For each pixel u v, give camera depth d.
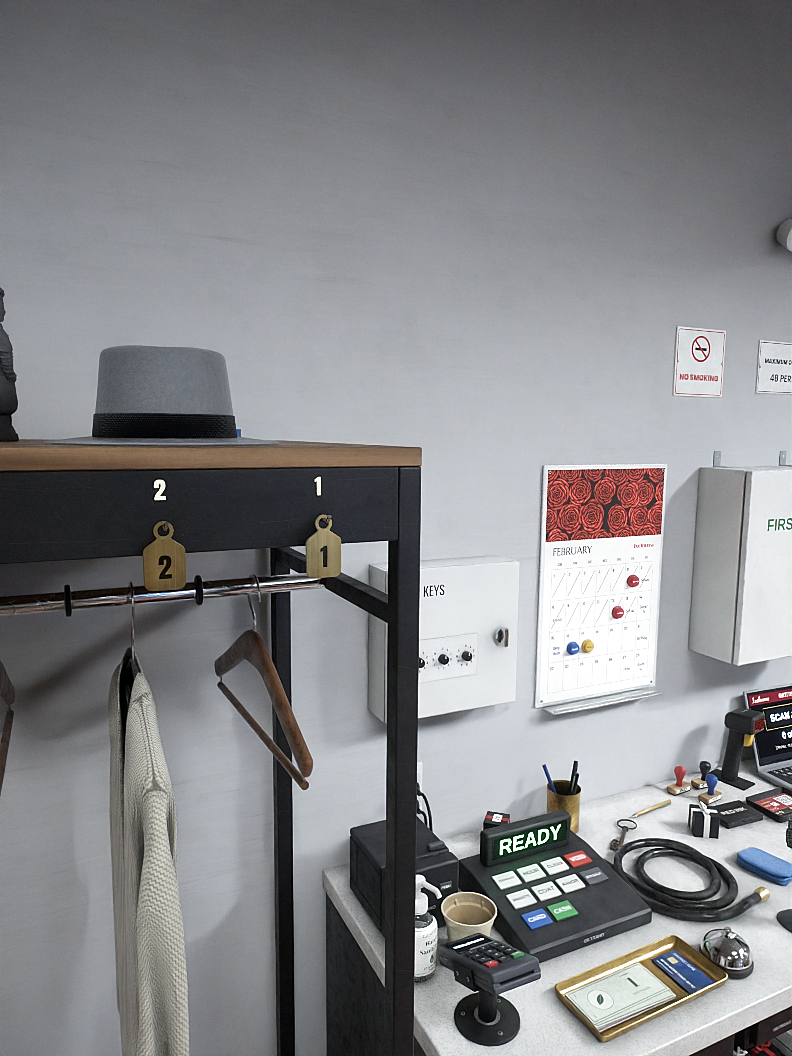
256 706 1.394
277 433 1.348
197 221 1.244
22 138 1.122
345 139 1.336
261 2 1.246
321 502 0.807
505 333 1.530
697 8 1.642
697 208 1.712
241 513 0.770
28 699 1.221
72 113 1.146
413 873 0.919
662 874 1.490
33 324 1.158
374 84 1.347
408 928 0.926
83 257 1.177
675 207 1.683
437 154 1.417
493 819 1.592
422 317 1.445
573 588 1.679
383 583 1.399
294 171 1.304
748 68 1.727
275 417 1.343
